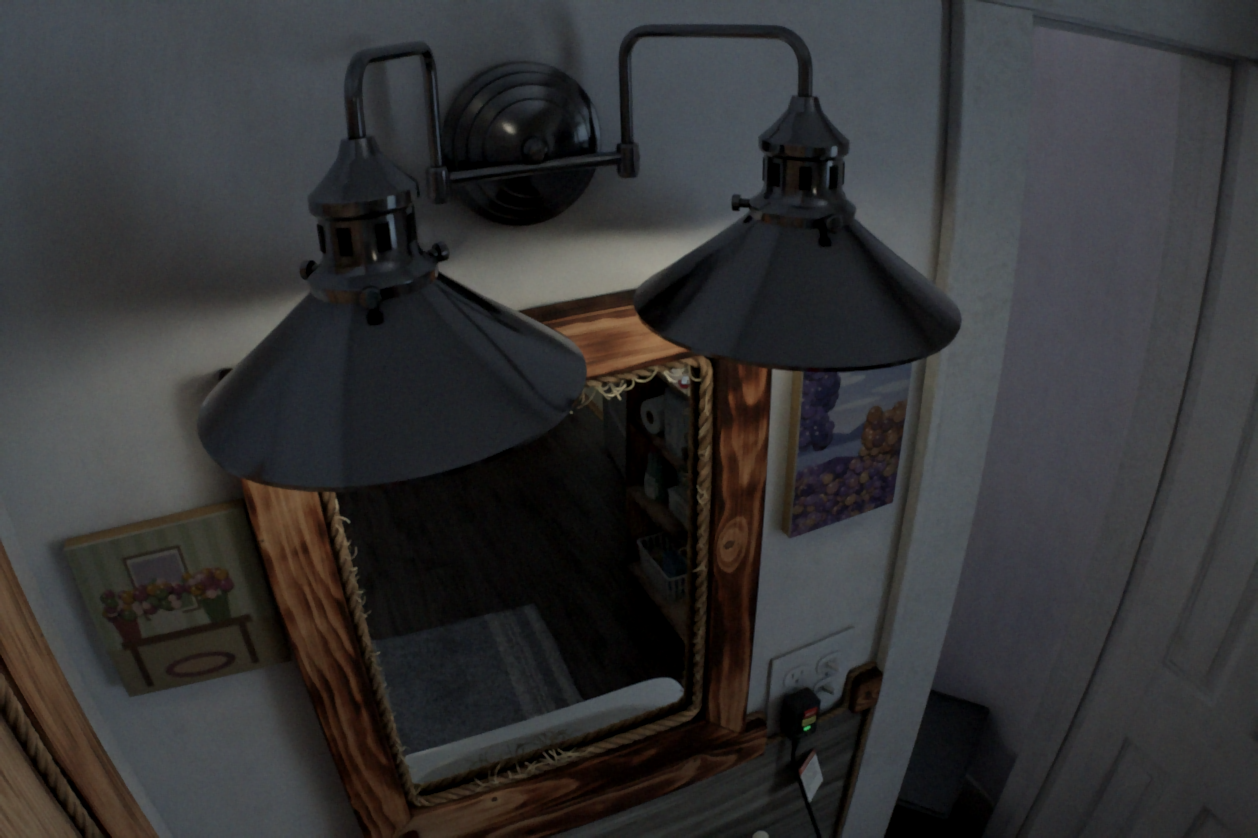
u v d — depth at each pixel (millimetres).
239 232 514
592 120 569
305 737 700
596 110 581
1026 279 1638
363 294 375
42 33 400
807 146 461
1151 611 1291
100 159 452
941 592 983
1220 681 1147
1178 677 1236
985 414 878
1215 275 1090
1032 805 1691
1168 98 1178
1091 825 1475
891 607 957
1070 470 1623
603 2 549
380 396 369
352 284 386
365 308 378
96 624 556
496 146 538
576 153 563
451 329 398
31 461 504
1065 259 1523
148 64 442
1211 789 1159
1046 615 1752
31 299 465
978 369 842
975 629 2001
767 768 994
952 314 492
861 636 972
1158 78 1184
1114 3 725
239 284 528
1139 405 1303
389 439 360
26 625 406
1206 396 1121
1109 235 1401
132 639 574
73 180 449
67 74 419
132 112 450
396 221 389
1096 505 1566
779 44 615
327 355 379
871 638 983
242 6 453
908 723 1093
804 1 608
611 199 615
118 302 495
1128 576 1370
